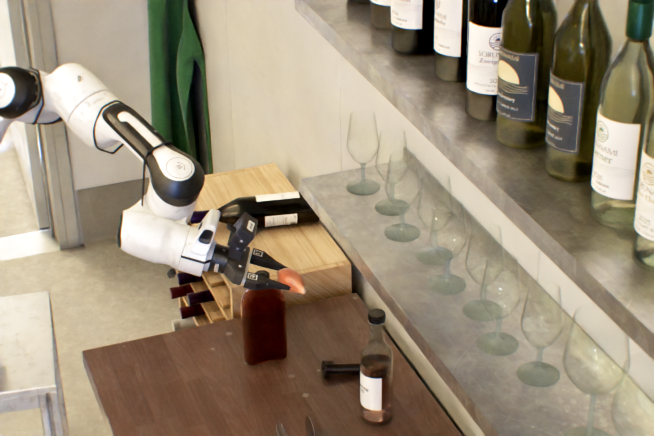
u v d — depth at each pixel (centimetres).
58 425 288.9
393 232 248.5
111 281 494.5
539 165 185.3
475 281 233.0
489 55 192.4
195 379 281.0
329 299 307.1
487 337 217.9
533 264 226.8
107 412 271.7
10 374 287.7
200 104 441.3
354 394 275.3
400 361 285.2
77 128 263.7
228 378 281.1
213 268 255.0
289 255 312.6
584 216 172.4
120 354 289.6
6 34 516.4
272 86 356.7
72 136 496.6
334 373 280.1
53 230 522.3
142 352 290.1
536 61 182.5
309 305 305.1
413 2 216.5
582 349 214.4
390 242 245.4
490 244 241.2
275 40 346.0
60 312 476.8
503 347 215.4
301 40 325.2
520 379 207.7
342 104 305.2
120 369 284.7
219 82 411.1
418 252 242.0
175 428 266.7
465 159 188.8
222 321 300.0
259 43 360.8
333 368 279.5
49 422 288.1
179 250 251.8
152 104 433.8
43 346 296.8
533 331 219.2
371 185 265.1
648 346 150.4
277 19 340.9
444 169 255.7
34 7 467.9
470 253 241.3
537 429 196.8
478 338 217.7
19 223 534.4
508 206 178.3
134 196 516.2
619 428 196.7
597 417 199.0
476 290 230.4
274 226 324.8
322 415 269.4
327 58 309.2
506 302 226.9
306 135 335.9
